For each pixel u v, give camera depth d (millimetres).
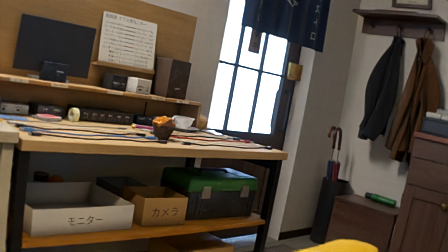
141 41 2157
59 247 2102
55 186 1740
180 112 2400
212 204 1988
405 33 3264
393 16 3222
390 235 2946
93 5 1960
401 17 3190
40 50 1768
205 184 1939
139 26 2144
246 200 2125
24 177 1289
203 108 2596
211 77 2595
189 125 2221
